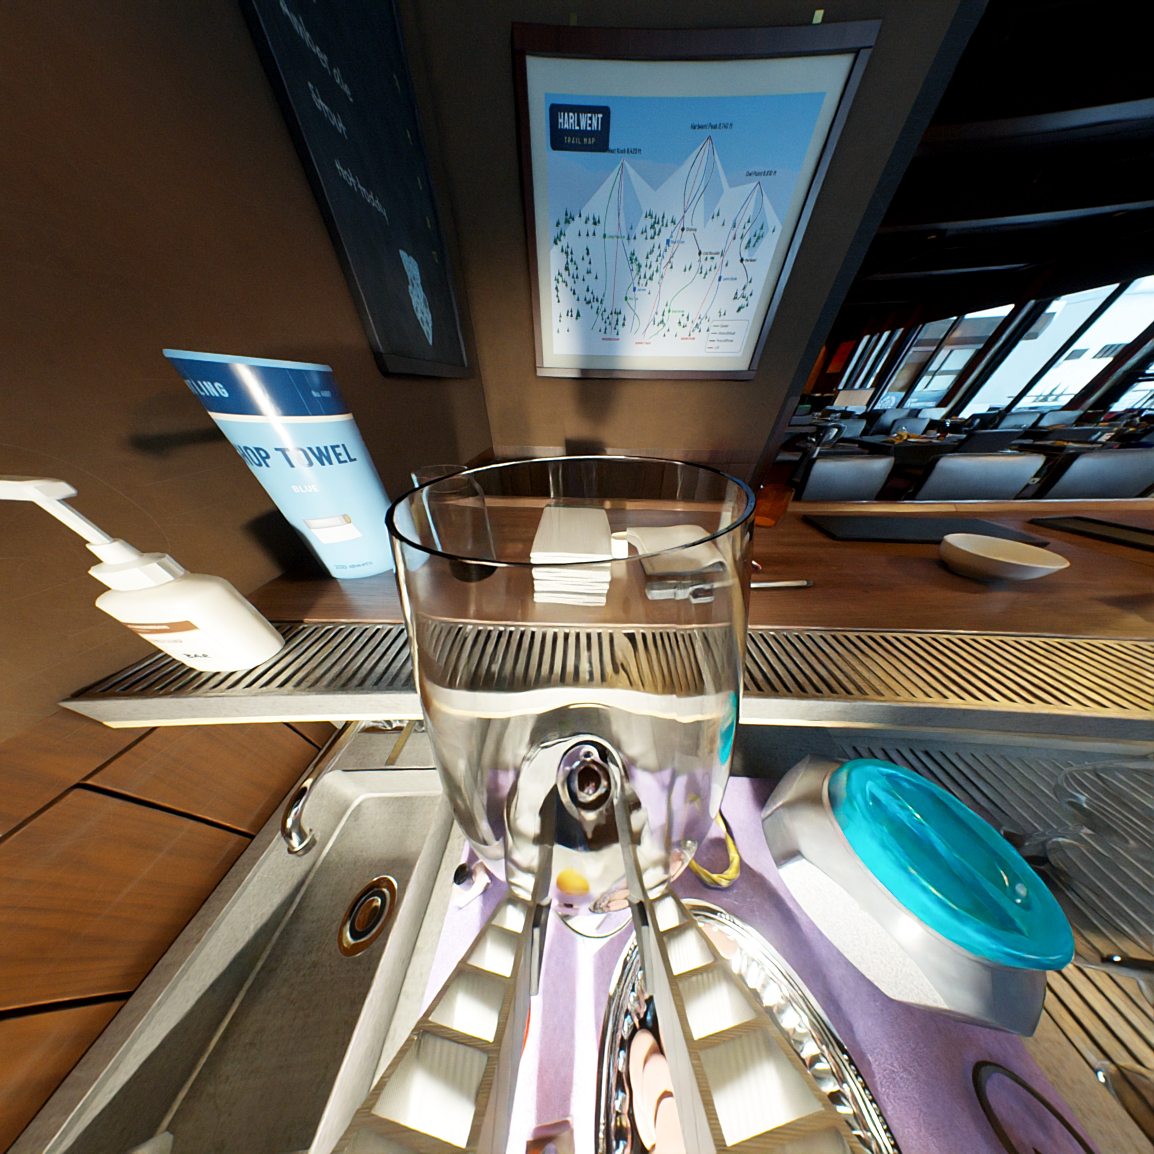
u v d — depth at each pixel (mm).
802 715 310
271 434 329
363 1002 400
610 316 1207
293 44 509
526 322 1226
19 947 286
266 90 473
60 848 296
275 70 473
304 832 334
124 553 248
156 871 354
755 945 283
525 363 1308
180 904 377
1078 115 2323
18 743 273
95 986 327
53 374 285
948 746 563
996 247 4783
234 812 419
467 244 1104
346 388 583
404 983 278
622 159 992
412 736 543
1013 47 2130
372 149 665
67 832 299
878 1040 266
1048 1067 269
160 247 351
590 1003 269
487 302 1192
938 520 670
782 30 882
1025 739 556
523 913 72
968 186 3364
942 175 3276
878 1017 274
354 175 611
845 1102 239
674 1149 226
